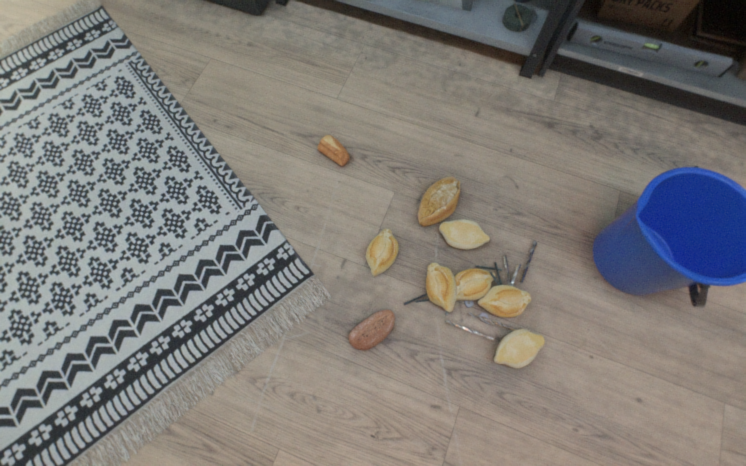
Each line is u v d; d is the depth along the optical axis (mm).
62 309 1050
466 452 933
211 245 1110
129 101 1279
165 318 1041
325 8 1418
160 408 966
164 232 1123
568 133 1234
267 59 1339
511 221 1134
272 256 1098
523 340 975
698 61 1179
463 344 1017
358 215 1142
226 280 1075
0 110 1269
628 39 1142
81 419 958
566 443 939
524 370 995
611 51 1193
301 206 1152
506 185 1173
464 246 1068
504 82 1302
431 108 1268
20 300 1058
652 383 984
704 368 995
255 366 1001
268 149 1218
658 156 1205
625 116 1255
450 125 1246
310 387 983
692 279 808
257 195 1165
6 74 1318
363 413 963
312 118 1257
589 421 955
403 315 1043
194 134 1235
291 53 1347
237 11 1414
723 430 947
